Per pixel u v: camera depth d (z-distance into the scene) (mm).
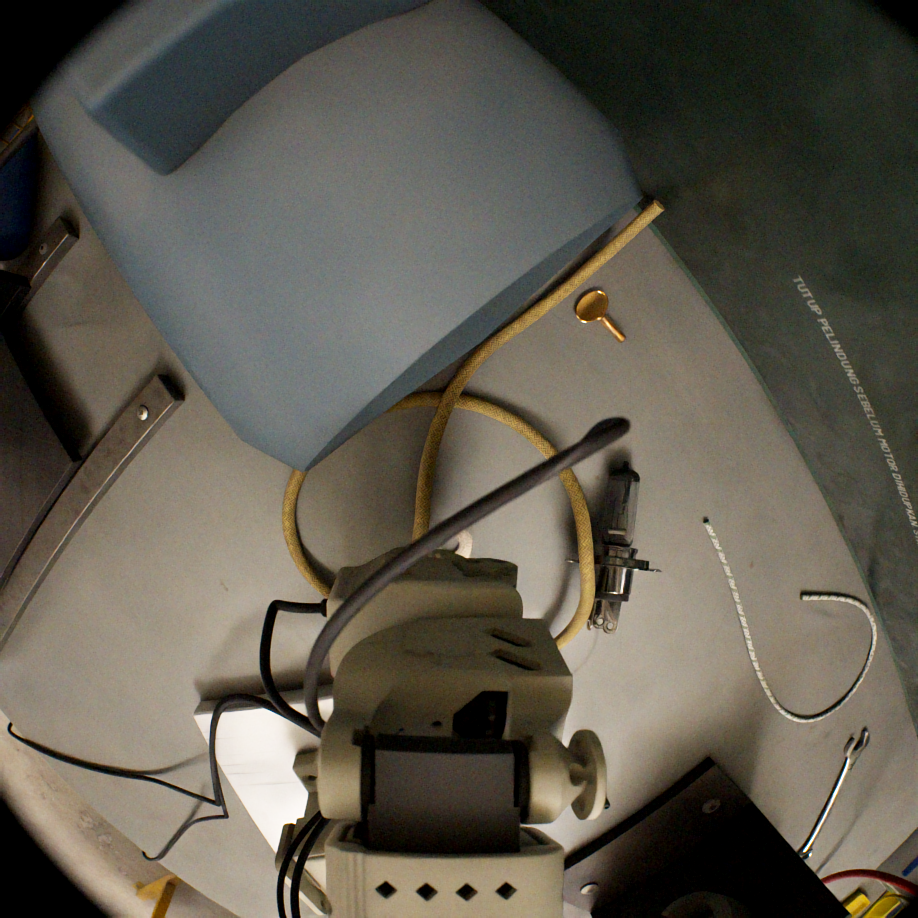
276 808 273
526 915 82
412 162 91
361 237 93
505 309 141
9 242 193
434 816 93
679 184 226
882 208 134
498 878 86
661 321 291
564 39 194
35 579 236
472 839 92
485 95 95
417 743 102
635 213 281
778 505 317
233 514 268
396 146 90
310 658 97
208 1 51
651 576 308
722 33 128
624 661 313
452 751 101
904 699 375
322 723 119
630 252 283
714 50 139
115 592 260
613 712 317
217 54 64
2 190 183
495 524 290
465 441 282
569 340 284
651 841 327
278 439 129
